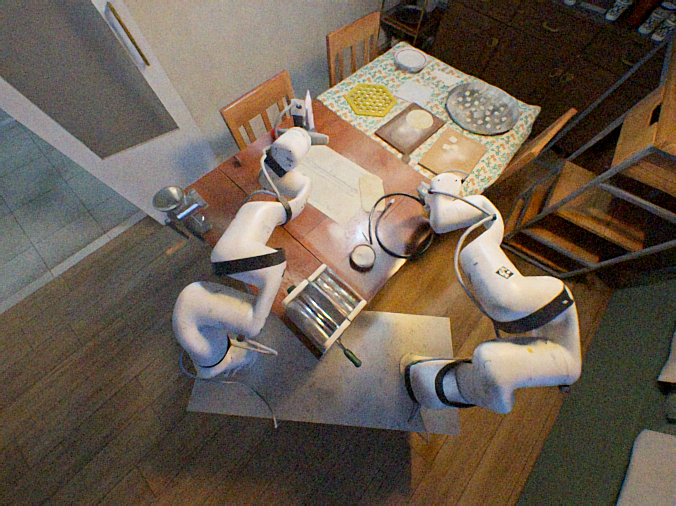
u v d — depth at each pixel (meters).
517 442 1.313
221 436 1.285
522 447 1.305
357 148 1.118
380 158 1.098
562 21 1.542
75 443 1.256
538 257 1.678
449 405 0.522
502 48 1.831
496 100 1.273
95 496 1.179
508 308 0.401
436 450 1.288
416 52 1.366
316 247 0.917
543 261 1.674
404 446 1.291
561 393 1.411
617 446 0.997
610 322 1.441
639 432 0.993
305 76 1.948
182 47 1.241
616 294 1.552
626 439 0.990
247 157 1.078
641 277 1.490
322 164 1.073
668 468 0.824
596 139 1.329
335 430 1.310
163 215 1.685
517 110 1.212
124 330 1.476
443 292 1.626
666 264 1.756
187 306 0.443
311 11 1.628
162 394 1.352
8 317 1.487
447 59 2.136
